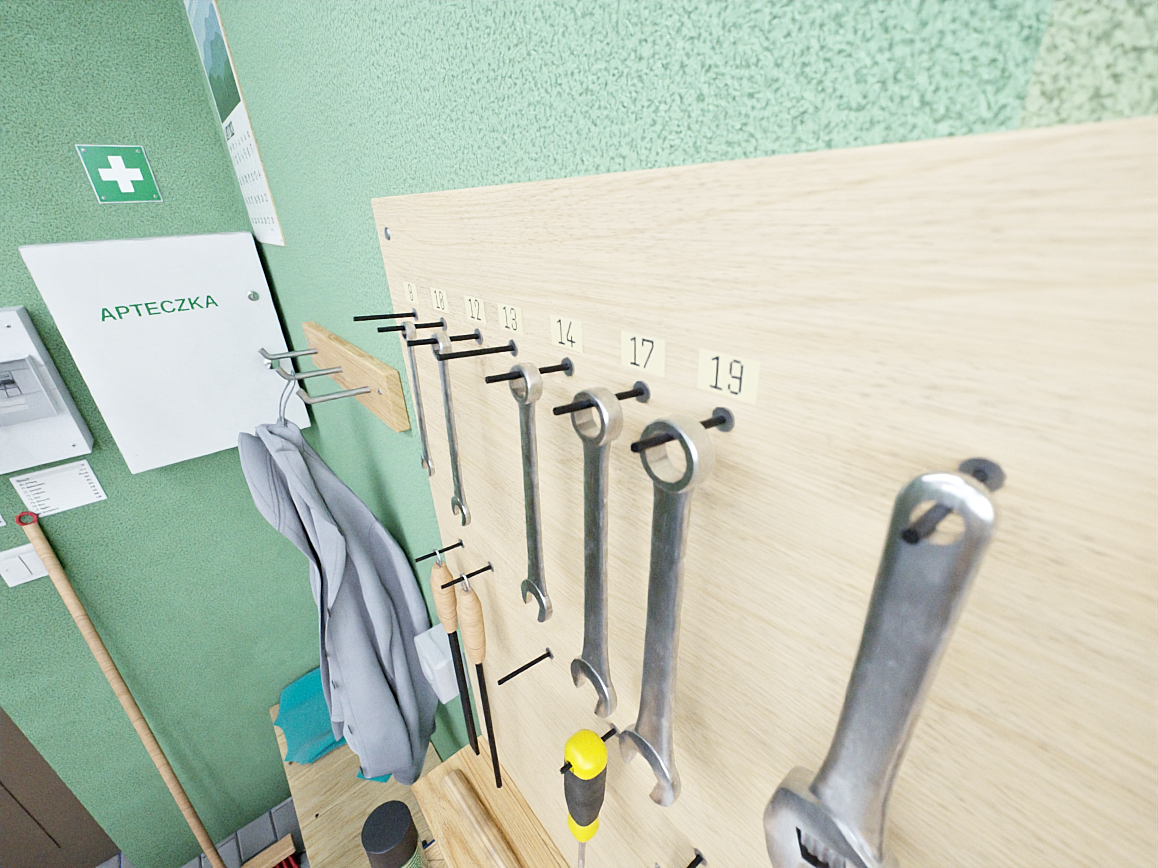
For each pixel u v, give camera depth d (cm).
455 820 69.1
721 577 25.0
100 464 114.1
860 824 17.6
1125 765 14.3
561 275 27.6
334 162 56.4
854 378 16.9
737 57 18.4
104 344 97.4
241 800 162.5
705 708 29.6
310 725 147.8
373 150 46.9
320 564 89.0
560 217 26.2
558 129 26.8
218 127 107.4
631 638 33.9
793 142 17.8
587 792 37.8
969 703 17.2
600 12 22.5
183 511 127.2
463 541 56.4
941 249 13.9
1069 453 13.1
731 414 21.3
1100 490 12.9
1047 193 12.0
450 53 32.4
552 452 34.5
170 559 128.7
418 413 43.2
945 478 12.6
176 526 127.3
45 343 102.6
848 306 16.3
